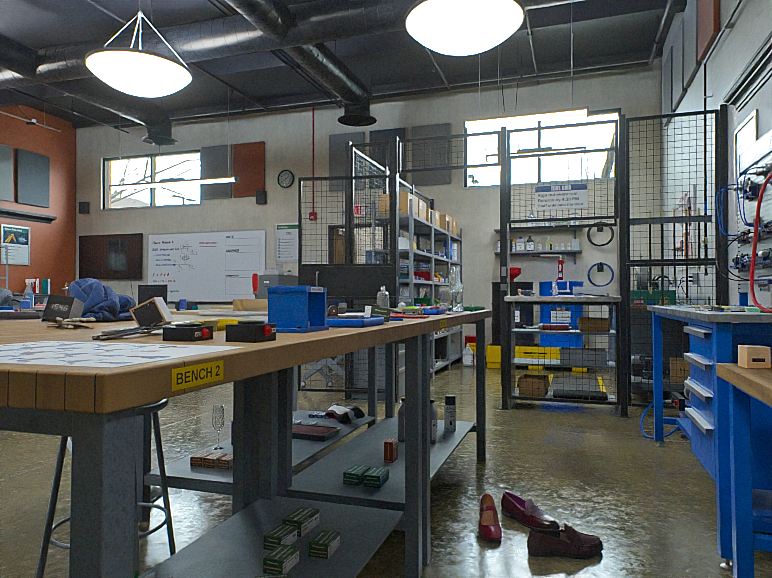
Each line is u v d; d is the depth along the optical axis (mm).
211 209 9895
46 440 3888
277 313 1313
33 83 6887
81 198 10812
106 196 10729
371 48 7107
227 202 9795
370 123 7841
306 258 9299
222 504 2673
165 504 2086
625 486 2927
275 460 2174
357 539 1793
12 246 9638
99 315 1824
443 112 8611
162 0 6364
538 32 6581
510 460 3376
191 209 10027
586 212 7937
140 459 2480
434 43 4471
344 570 1593
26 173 9845
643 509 2616
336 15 5442
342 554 1690
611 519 2496
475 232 8424
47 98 8806
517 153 7291
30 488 2923
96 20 6837
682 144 6204
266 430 2152
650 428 4205
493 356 7615
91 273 10589
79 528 668
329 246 9161
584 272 7931
